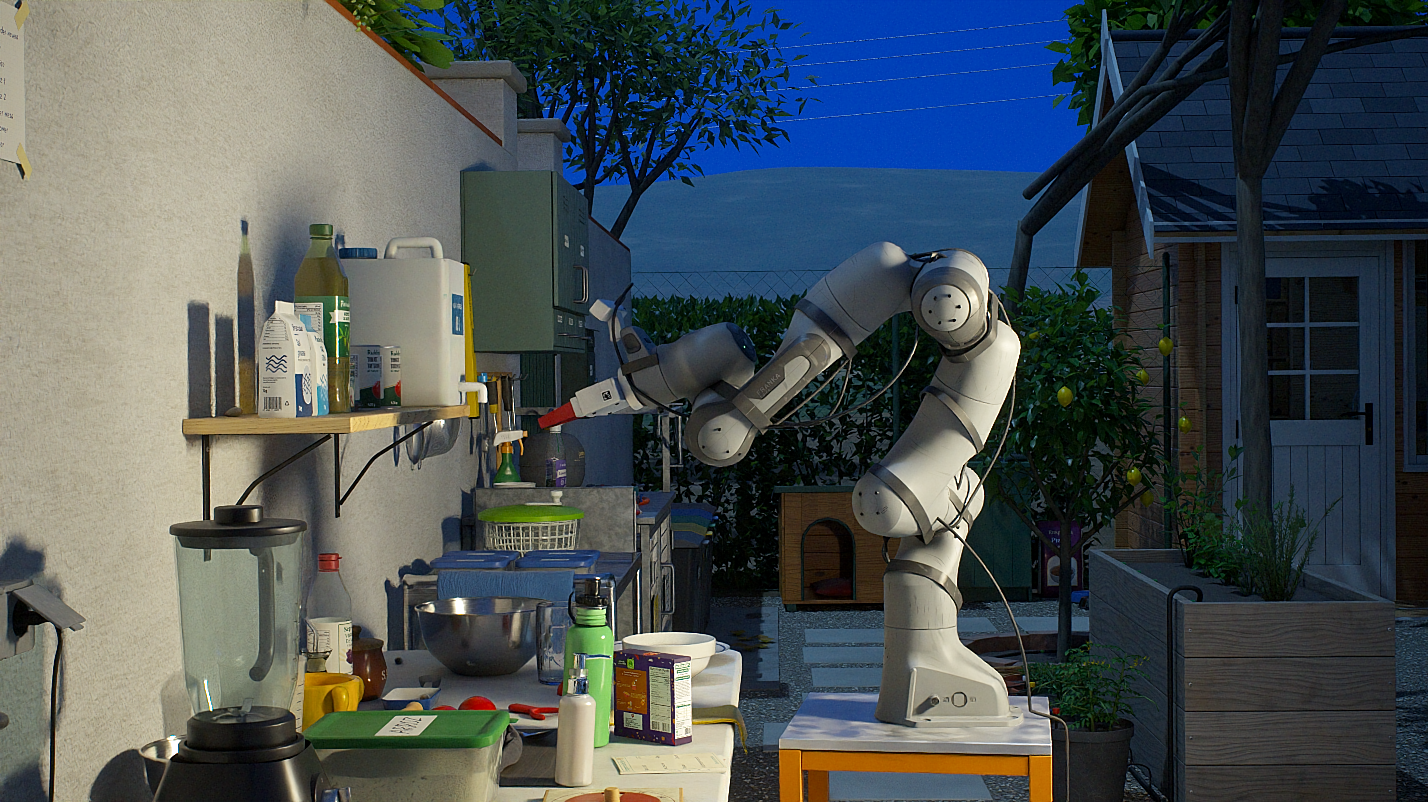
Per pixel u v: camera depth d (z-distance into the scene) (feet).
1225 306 33.090
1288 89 22.252
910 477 8.860
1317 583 19.283
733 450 8.882
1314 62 22.057
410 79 13.884
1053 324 25.036
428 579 12.577
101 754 7.403
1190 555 21.717
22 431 6.658
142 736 7.883
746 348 9.025
